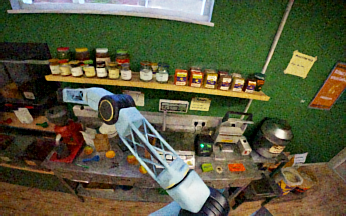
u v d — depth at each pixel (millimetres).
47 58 984
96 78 917
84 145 1104
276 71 1156
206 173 1051
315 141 1830
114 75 905
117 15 871
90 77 921
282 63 1112
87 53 924
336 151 2079
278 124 1225
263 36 982
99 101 467
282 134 1182
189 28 948
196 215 342
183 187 370
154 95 1261
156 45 1009
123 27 920
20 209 1159
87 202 1392
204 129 1505
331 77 1192
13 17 795
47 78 858
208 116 1419
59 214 1224
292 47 1029
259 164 1633
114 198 1302
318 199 1684
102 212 1339
